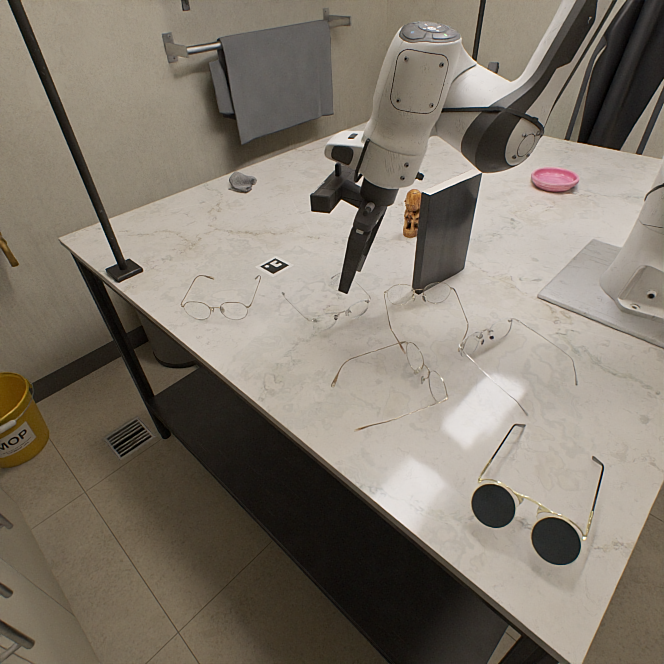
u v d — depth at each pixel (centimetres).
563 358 73.9
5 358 166.2
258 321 84.4
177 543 137.1
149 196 178.8
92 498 149.7
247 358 76.8
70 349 183.2
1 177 141.0
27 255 156.2
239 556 133.5
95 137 155.4
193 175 188.7
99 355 194.1
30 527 142.8
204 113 180.2
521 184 126.3
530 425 64.1
